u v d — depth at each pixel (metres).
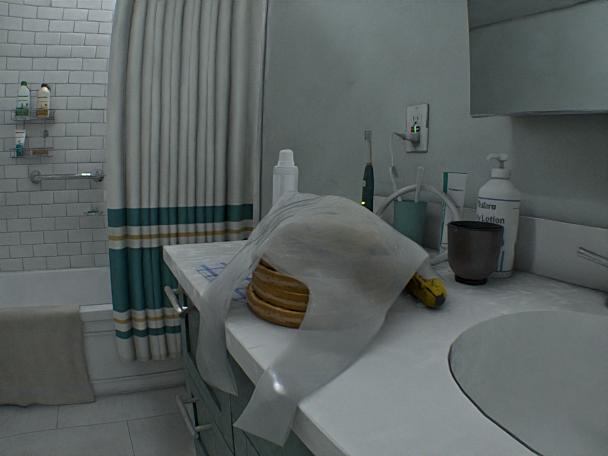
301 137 1.347
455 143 0.770
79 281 1.943
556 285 0.530
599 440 0.363
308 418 0.240
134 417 1.346
